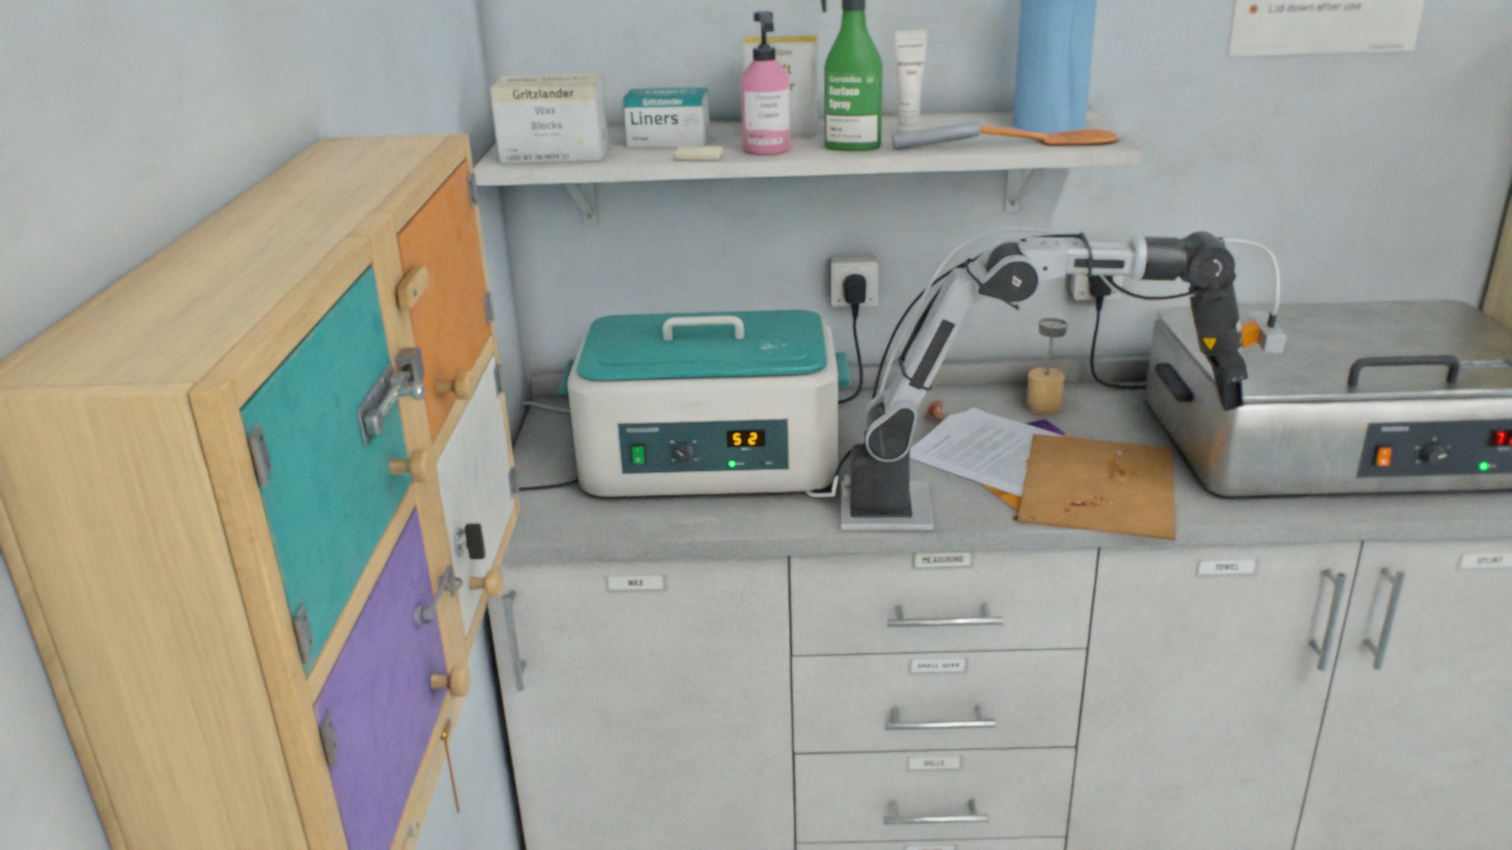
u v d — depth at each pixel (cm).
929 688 184.1
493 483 126.2
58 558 68.9
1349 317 192.7
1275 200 202.6
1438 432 169.5
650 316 192.6
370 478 87.8
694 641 180.2
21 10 72.2
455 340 112.6
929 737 188.4
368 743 85.8
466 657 113.3
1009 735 188.3
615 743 188.9
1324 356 179.1
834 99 171.6
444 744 146.6
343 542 82.0
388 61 142.6
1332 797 194.0
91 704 73.6
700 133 178.9
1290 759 190.5
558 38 190.8
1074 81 177.4
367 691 85.9
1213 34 190.6
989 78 193.6
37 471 66.4
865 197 202.3
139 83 85.6
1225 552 173.2
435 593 103.7
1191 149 198.7
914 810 195.2
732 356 176.3
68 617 70.7
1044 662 181.9
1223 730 187.8
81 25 78.5
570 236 205.3
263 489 69.4
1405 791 193.5
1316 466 172.0
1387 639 174.7
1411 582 175.5
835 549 170.6
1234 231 205.0
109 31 81.9
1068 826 197.0
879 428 165.8
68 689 73.1
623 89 194.3
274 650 71.8
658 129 179.0
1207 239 155.5
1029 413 203.3
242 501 67.2
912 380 164.2
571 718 186.7
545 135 171.8
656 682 183.6
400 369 95.7
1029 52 177.7
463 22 179.1
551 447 197.5
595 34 190.5
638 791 193.4
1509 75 193.5
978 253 206.7
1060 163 170.5
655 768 191.2
